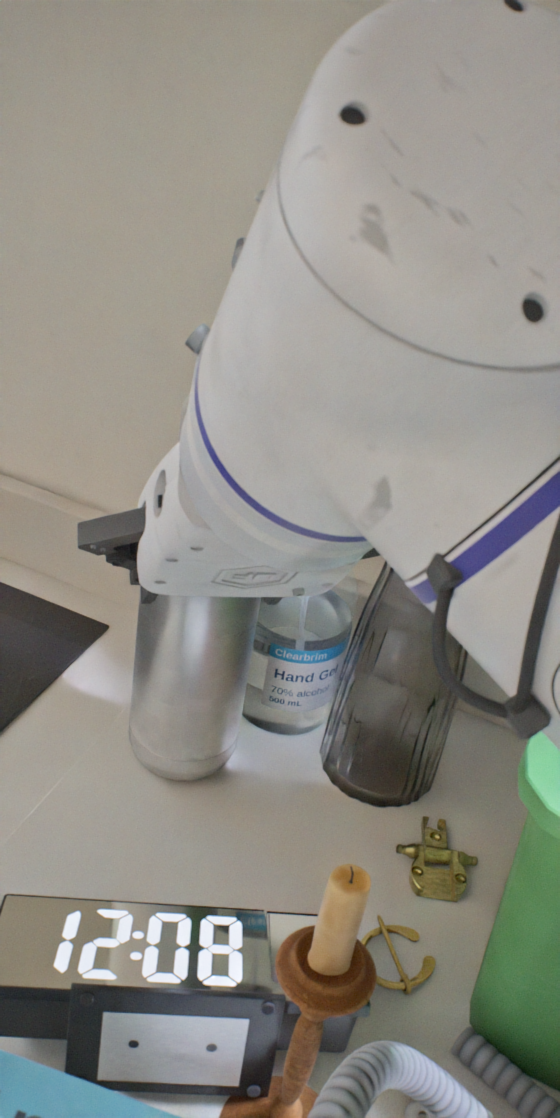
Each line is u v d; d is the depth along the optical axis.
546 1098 0.489
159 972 0.485
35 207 0.717
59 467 0.824
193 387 0.355
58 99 0.671
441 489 0.260
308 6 0.582
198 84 0.629
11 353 0.788
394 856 0.628
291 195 0.229
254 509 0.337
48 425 0.808
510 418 0.244
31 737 0.695
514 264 0.215
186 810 0.634
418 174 0.215
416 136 0.217
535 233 0.219
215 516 0.373
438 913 0.597
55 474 0.829
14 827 0.629
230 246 0.672
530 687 0.271
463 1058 0.512
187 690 0.597
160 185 0.671
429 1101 0.413
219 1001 0.454
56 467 0.825
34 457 0.830
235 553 0.430
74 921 0.515
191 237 0.680
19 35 0.660
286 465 0.299
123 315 0.730
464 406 0.239
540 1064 0.506
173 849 0.607
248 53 0.608
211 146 0.644
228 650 0.587
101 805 0.627
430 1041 0.528
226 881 0.594
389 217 0.211
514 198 0.220
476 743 0.725
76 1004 0.450
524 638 0.268
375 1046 0.374
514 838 0.655
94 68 0.651
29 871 0.579
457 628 0.288
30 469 0.838
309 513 0.321
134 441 0.781
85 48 0.647
